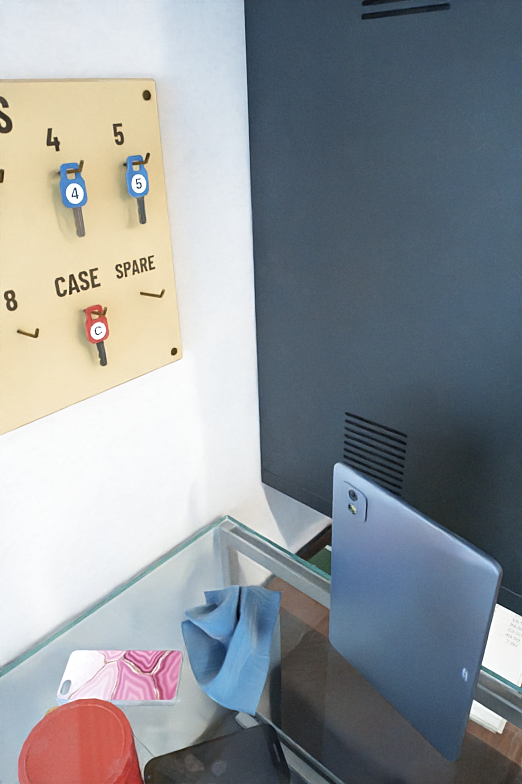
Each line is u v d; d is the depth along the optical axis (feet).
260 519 3.090
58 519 2.069
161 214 1.949
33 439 1.893
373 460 2.385
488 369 1.876
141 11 1.725
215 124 2.070
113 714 1.548
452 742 1.638
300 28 1.877
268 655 2.035
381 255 1.992
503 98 1.546
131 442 2.226
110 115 1.700
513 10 1.450
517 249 1.671
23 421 1.788
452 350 1.940
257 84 2.076
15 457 1.862
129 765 1.452
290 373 2.522
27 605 2.076
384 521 1.580
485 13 1.496
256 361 2.660
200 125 2.022
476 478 2.063
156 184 1.897
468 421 2.000
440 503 2.219
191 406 2.421
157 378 2.229
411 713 1.770
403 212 1.875
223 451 2.674
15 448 1.852
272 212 2.253
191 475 2.553
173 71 1.873
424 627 1.579
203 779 1.634
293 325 2.403
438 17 1.579
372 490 1.581
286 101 2.020
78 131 1.641
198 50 1.920
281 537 3.317
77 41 1.609
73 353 1.852
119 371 2.014
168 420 2.342
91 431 2.064
